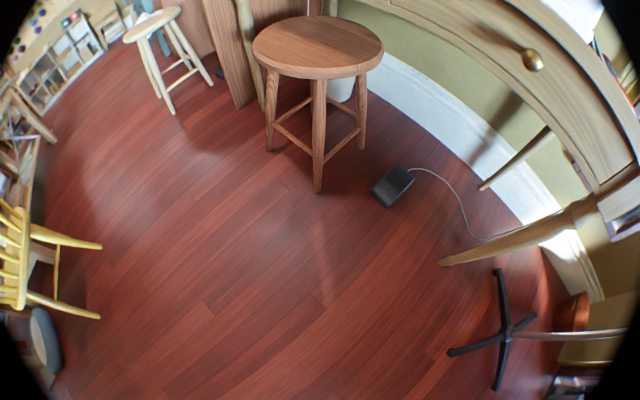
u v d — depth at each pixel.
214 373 0.502
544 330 0.501
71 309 0.370
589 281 0.404
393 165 0.841
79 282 0.550
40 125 0.676
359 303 0.629
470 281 0.647
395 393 0.487
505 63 0.175
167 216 0.726
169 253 0.668
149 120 0.942
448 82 0.691
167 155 0.843
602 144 0.095
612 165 0.087
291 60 0.374
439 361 0.528
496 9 0.132
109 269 0.608
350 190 0.791
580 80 0.091
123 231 0.685
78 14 0.847
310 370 0.533
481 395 0.428
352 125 0.919
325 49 0.398
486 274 0.654
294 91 1.005
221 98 0.988
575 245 0.481
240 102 0.923
